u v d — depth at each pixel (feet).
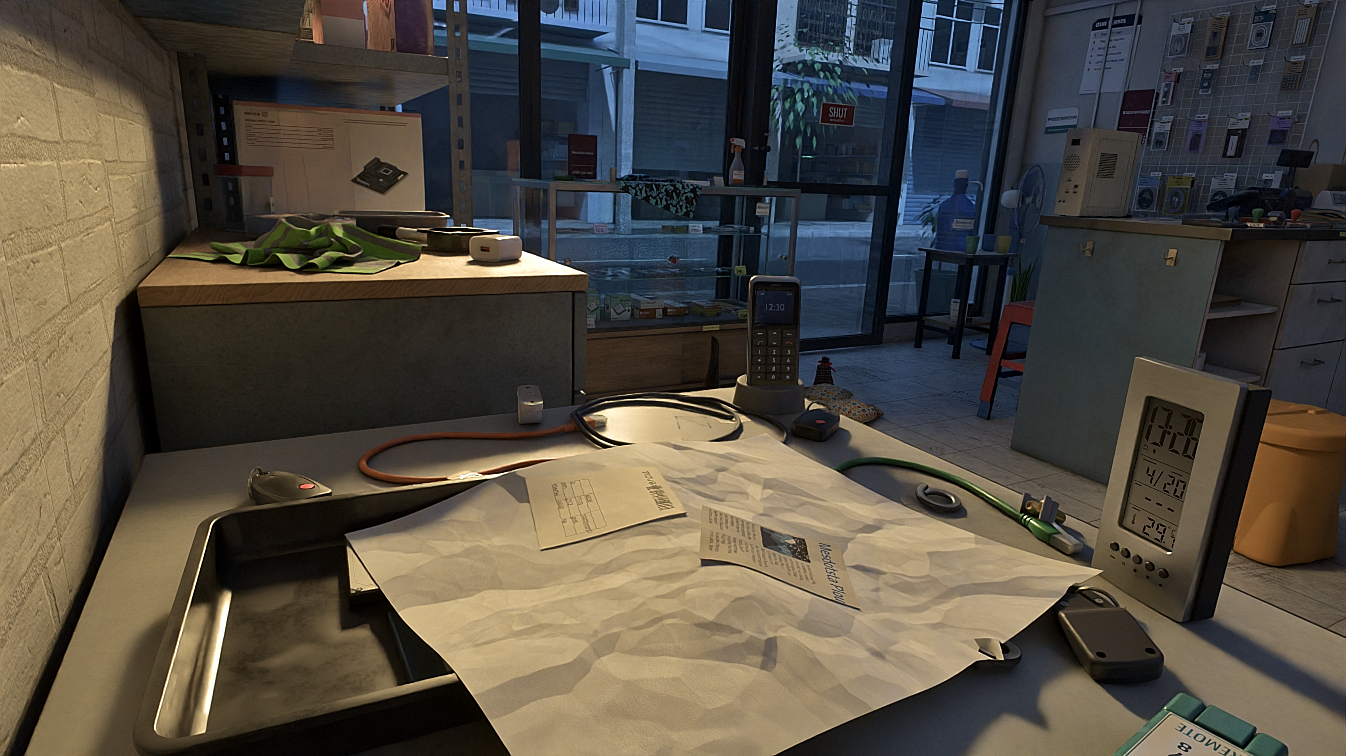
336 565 1.367
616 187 9.610
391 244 2.744
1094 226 8.204
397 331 2.327
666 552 1.299
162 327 2.030
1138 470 1.386
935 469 1.938
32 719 1.085
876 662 1.087
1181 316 7.524
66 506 1.342
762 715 0.912
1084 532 1.652
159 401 2.070
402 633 1.139
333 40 4.115
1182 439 1.301
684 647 1.026
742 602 1.138
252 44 3.157
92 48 1.936
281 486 1.605
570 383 2.654
